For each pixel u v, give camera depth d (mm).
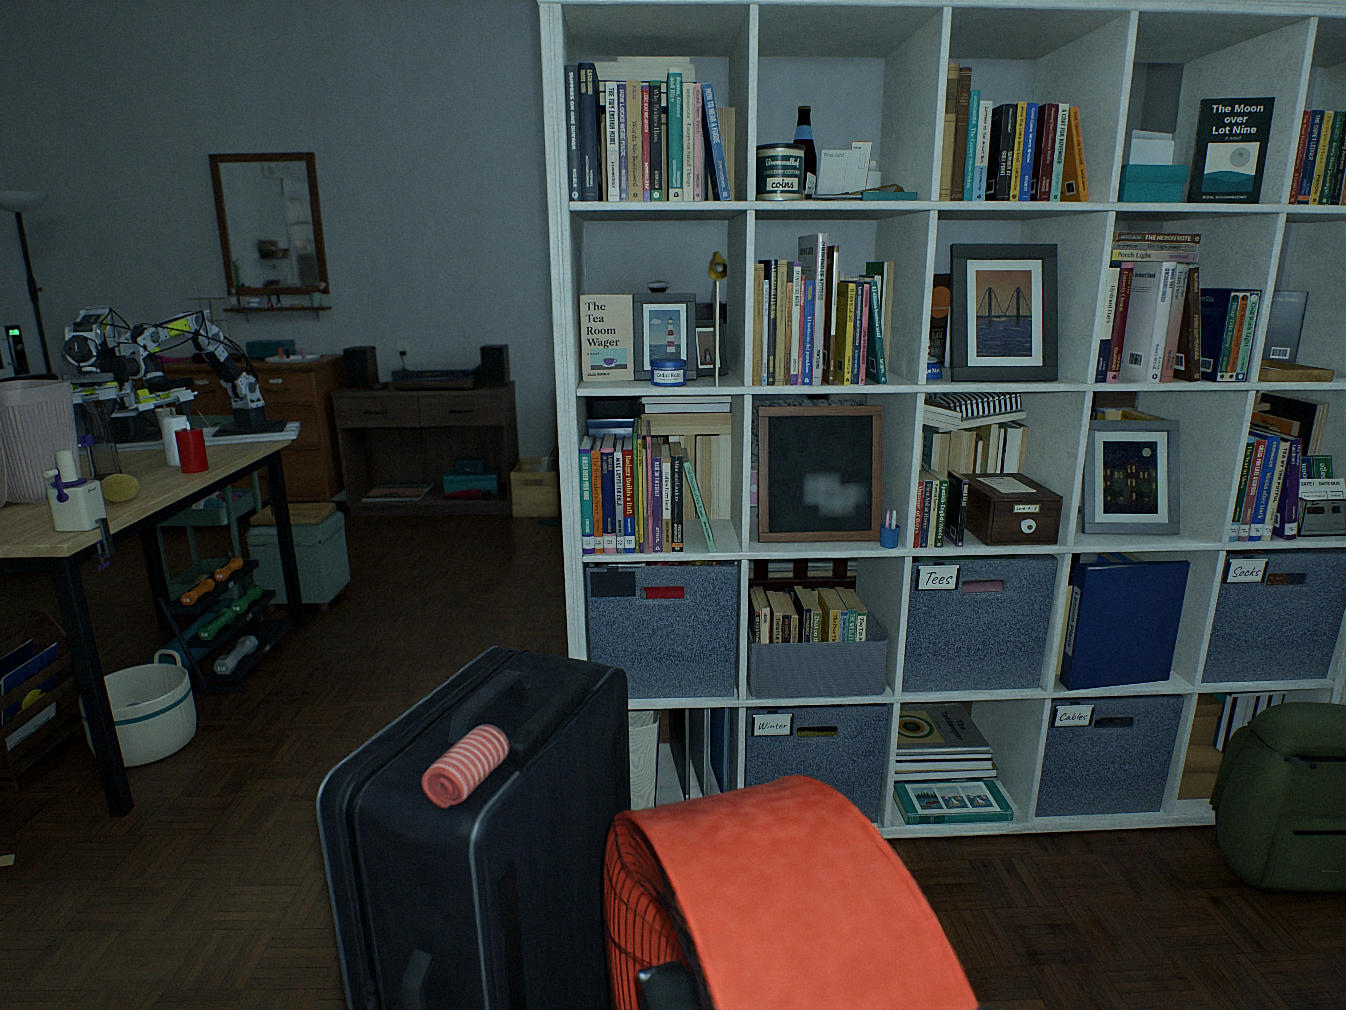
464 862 992
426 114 4267
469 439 4731
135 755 2206
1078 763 1911
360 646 2952
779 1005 692
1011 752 2019
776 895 777
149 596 3406
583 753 1243
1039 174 1540
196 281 4457
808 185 1587
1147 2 1445
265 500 4338
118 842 1931
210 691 2623
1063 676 1862
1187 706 1869
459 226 4428
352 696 2606
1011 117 1507
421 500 4478
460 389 4306
